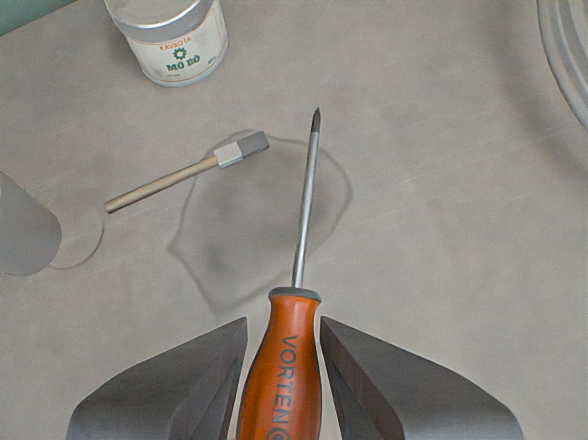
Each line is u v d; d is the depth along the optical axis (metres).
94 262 0.375
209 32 0.357
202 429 0.115
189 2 0.325
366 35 0.370
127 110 0.400
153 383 0.087
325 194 0.349
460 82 0.347
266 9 0.394
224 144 0.374
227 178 0.367
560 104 0.329
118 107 0.402
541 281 0.307
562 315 0.300
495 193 0.325
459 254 0.321
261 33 0.390
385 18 0.370
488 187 0.326
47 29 0.438
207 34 0.356
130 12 0.335
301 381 0.128
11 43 0.443
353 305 0.328
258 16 0.394
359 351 0.104
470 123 0.339
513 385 0.297
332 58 0.372
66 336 0.366
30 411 0.359
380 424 0.082
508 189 0.323
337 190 0.348
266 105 0.374
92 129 0.403
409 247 0.328
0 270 0.364
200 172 0.368
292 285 0.142
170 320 0.352
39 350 0.368
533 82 0.336
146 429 0.073
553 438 0.287
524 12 0.349
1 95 0.432
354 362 0.099
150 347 0.350
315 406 0.130
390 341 0.318
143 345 0.352
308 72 0.373
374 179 0.344
